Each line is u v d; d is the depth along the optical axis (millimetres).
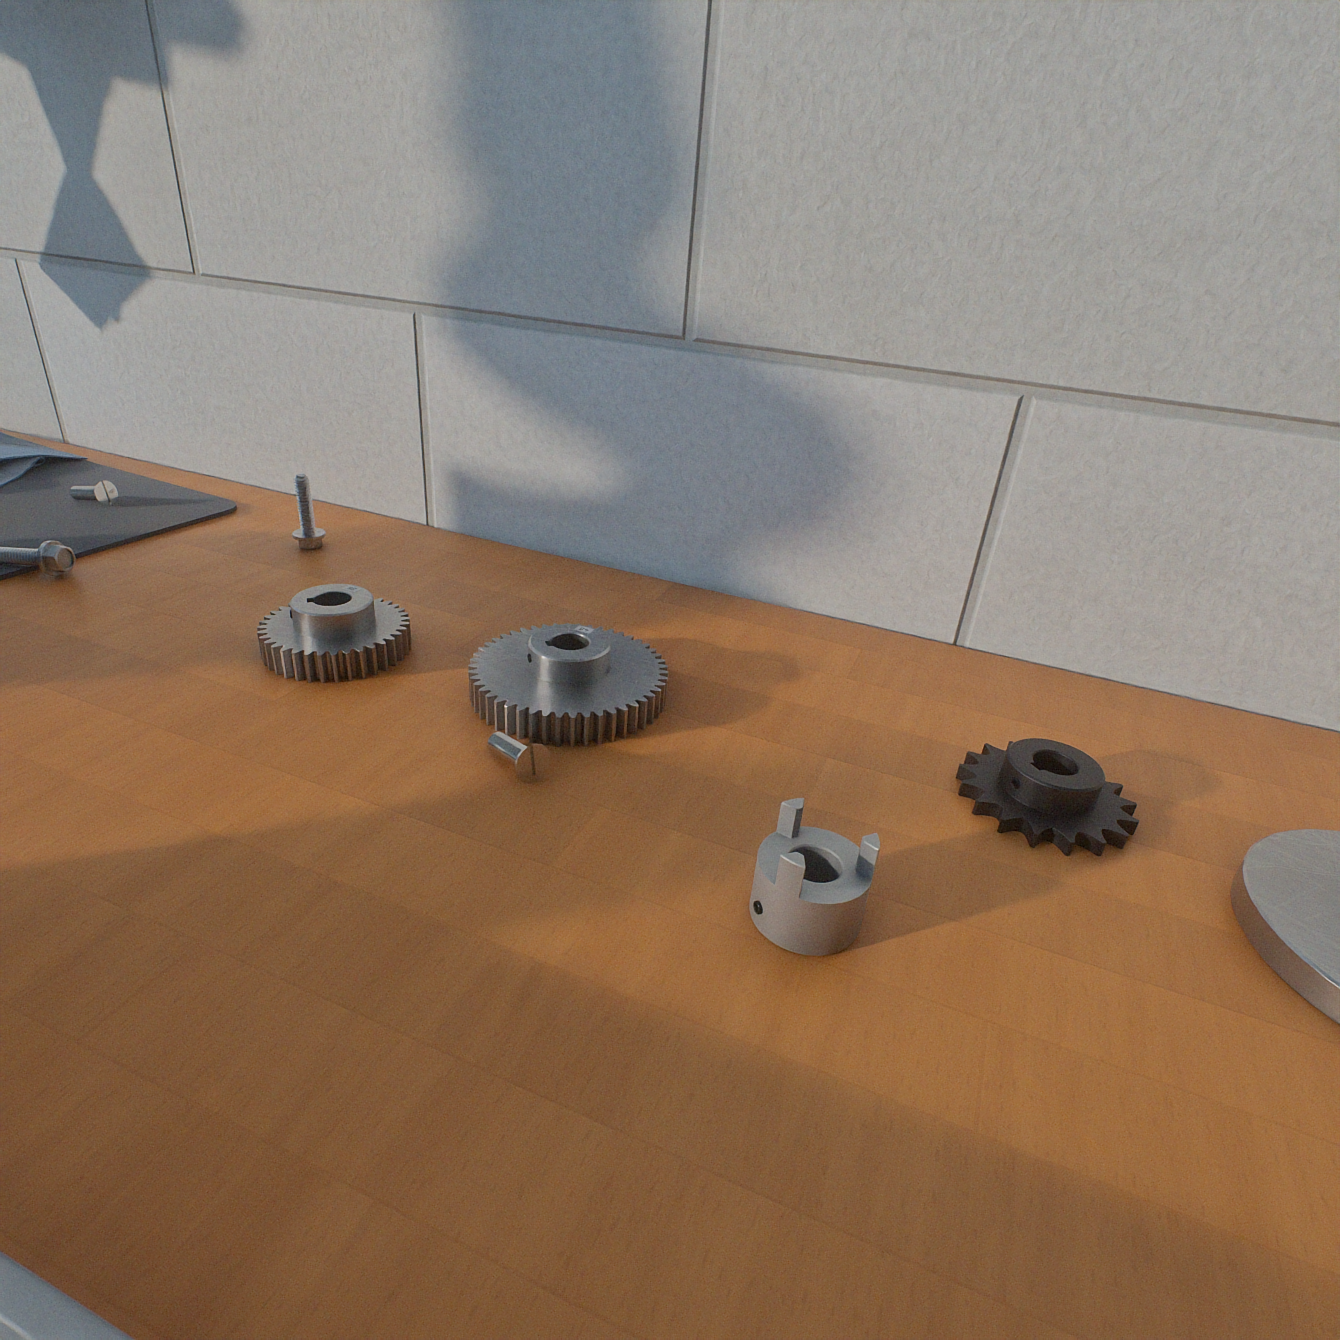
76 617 467
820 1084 247
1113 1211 221
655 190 490
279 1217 204
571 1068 246
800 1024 265
